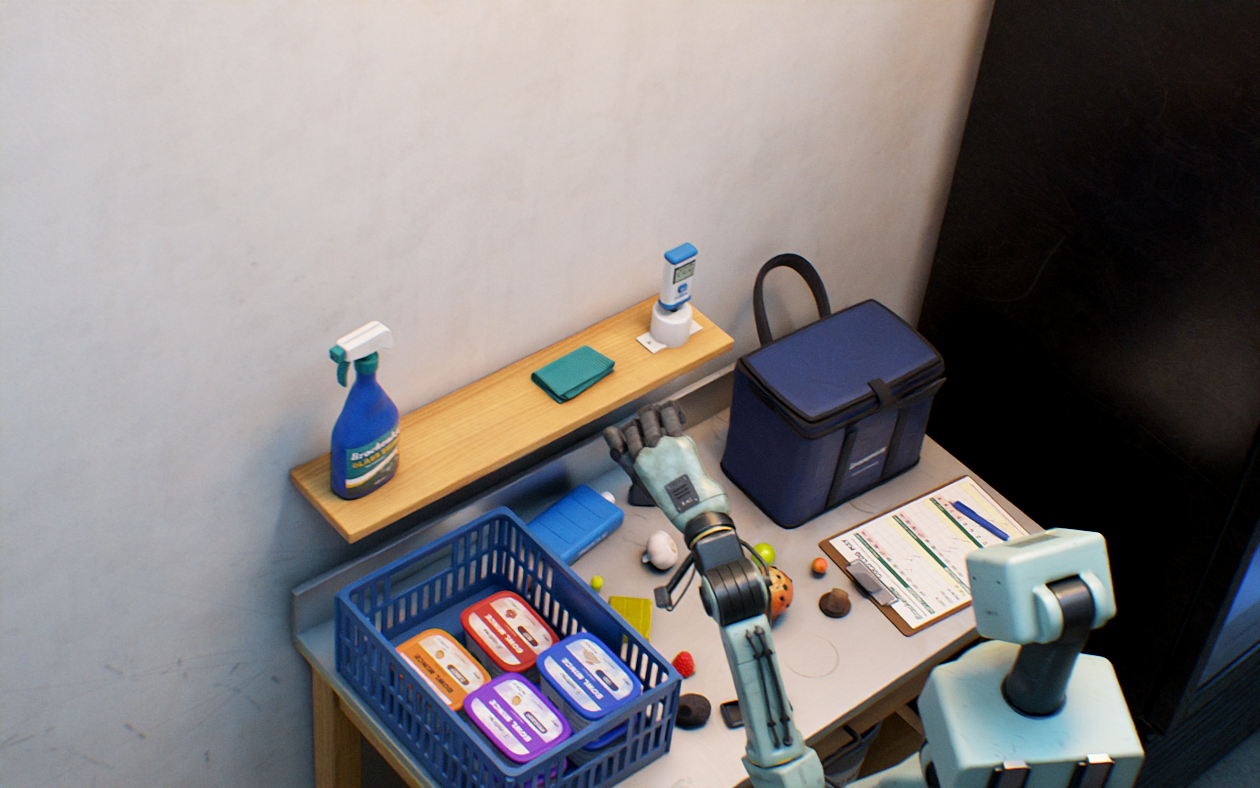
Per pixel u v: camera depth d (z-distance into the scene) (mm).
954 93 3444
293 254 2593
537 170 2824
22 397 2414
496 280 2904
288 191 2522
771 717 2554
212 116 2365
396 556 3082
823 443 3176
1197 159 3044
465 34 2572
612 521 3224
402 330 2827
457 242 2798
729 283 3315
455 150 2687
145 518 2689
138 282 2437
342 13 2410
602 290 3091
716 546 2548
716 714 2997
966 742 2056
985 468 3699
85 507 2598
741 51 2979
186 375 2587
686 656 3026
